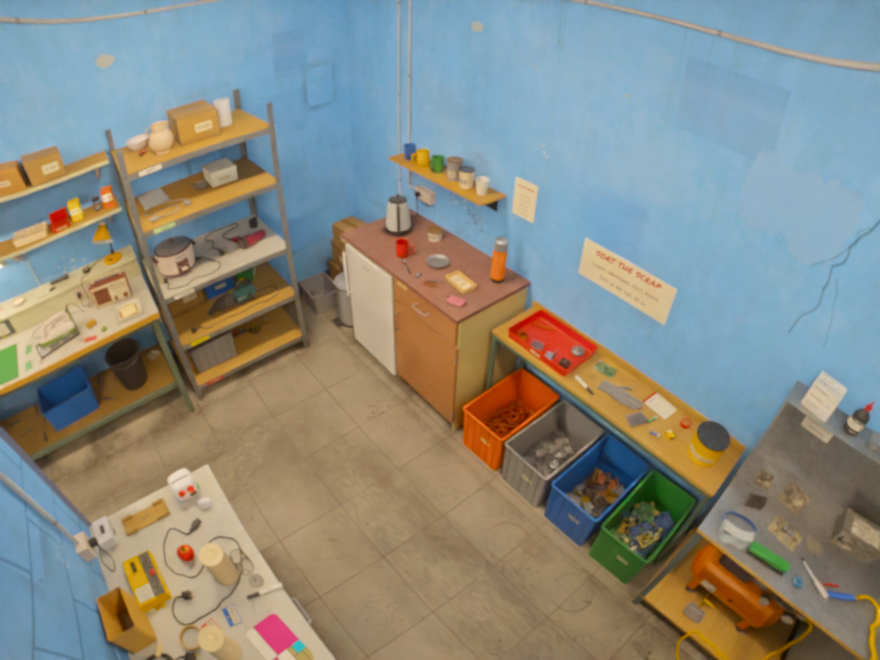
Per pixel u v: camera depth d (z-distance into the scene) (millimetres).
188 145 2411
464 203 2964
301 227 3784
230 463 2845
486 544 2531
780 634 1896
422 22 2535
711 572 1968
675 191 1876
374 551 2479
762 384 1869
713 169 1695
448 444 3041
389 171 3435
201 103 2532
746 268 1750
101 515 2437
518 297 2797
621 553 2225
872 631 1318
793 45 1243
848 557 1515
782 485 1800
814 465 1739
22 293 2463
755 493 1783
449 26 2403
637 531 2418
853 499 1626
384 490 2776
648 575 2348
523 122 2347
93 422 2764
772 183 1517
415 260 2926
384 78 3026
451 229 3169
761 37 1306
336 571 2375
